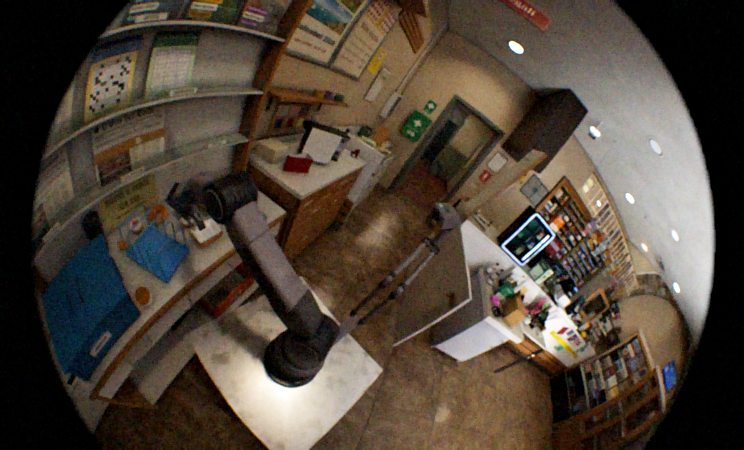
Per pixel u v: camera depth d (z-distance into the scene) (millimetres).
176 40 218
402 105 2894
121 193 380
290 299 365
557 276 2137
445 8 1358
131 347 282
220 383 461
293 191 1019
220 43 390
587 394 1559
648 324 1145
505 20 980
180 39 229
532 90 2026
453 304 1200
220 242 725
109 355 188
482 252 1931
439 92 2605
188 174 719
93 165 190
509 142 2435
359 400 1235
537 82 1723
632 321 1617
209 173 318
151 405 404
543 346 1601
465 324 1656
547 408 1937
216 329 576
